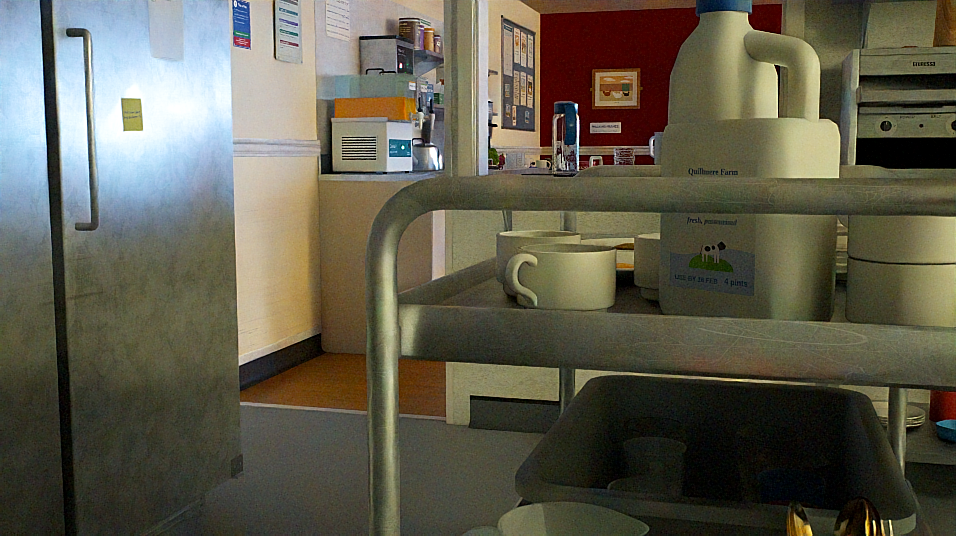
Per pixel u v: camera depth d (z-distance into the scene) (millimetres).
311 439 3504
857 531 837
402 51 5465
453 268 3633
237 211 4221
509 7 8546
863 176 1359
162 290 2392
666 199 687
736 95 771
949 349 669
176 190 2438
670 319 720
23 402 1950
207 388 2599
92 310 2144
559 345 744
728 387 1402
